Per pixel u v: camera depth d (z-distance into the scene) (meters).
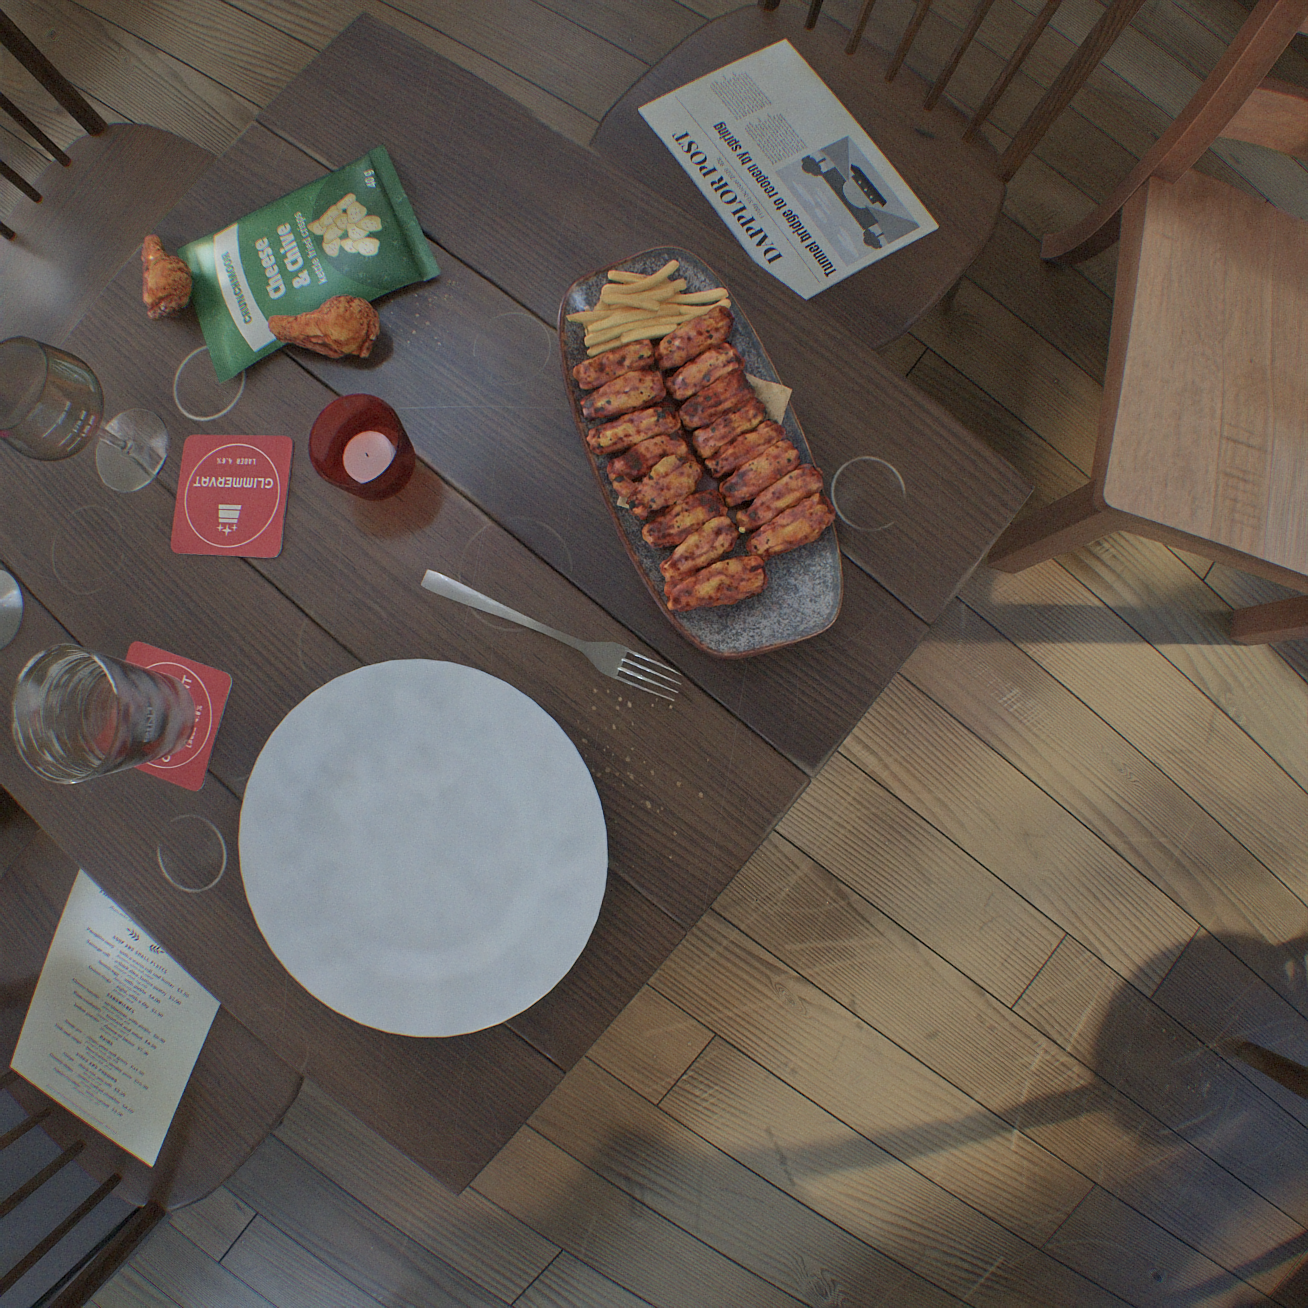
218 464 0.770
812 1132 1.473
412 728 0.753
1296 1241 1.460
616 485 0.734
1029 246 1.519
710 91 1.063
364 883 0.755
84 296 1.063
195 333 0.776
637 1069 1.477
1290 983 1.478
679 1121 1.474
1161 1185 1.467
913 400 0.773
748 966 1.482
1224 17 1.539
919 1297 1.462
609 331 0.745
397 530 0.770
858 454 0.771
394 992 0.740
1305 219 1.524
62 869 1.040
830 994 1.481
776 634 0.741
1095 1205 1.466
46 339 1.061
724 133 1.061
